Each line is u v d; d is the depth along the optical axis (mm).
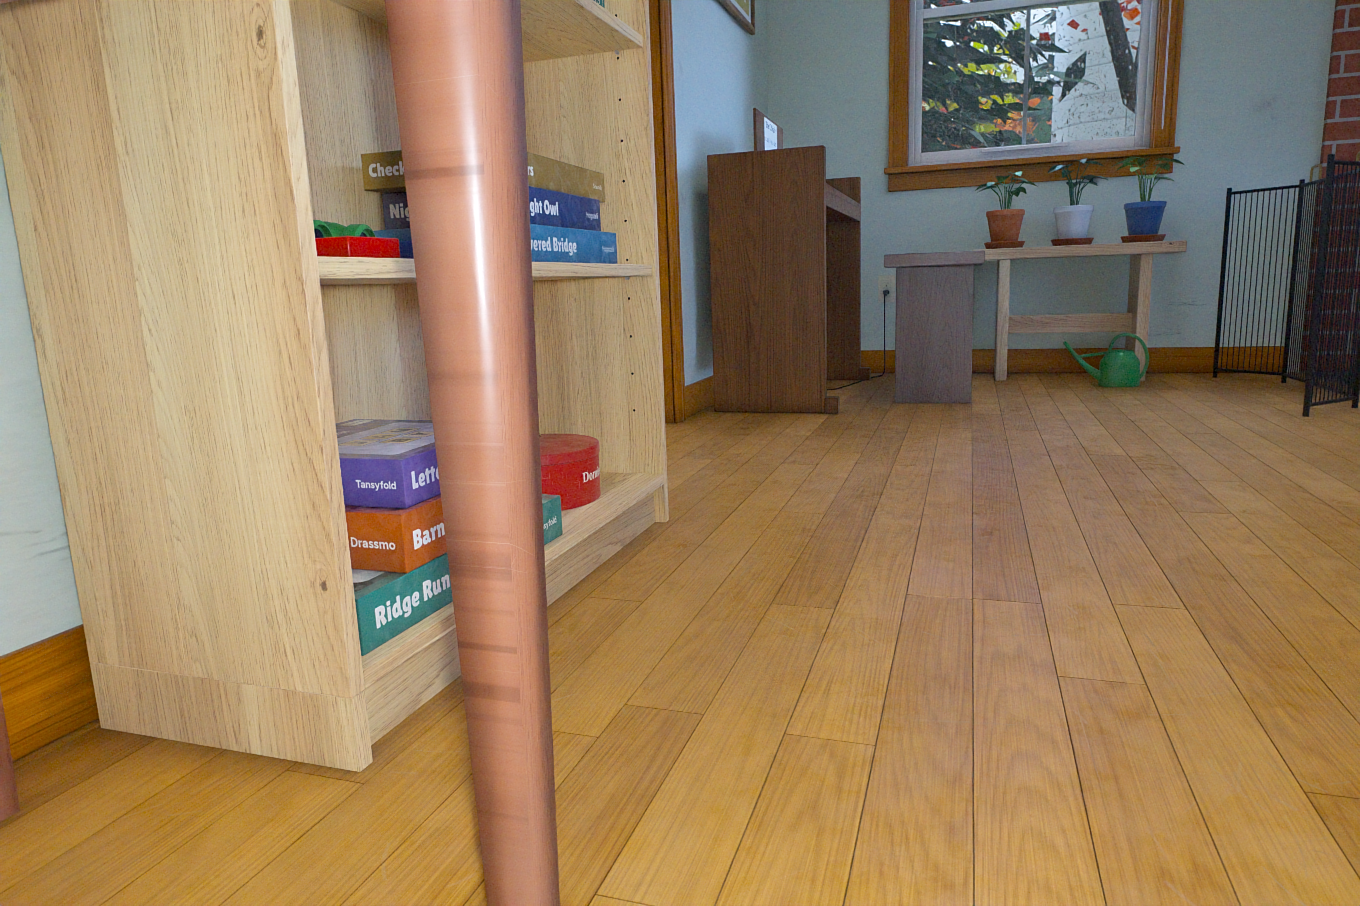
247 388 725
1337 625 998
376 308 1220
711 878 613
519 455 490
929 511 1541
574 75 1432
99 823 704
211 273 714
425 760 781
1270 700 833
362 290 1191
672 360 2583
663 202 2497
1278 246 3228
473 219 450
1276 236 3224
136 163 717
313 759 780
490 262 452
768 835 658
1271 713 809
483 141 441
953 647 977
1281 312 3264
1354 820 651
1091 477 1748
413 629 855
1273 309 3270
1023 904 577
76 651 856
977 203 3522
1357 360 2427
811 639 1013
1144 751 753
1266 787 695
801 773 739
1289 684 863
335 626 743
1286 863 607
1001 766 738
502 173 460
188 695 815
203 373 736
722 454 2118
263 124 672
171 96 694
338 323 1147
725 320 2743
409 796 726
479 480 481
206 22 670
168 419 758
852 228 3430
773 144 3092
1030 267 3504
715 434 2400
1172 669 904
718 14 2962
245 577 765
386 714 830
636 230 1448
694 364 2799
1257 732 777
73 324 773
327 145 1120
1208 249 3300
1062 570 1214
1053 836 645
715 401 2804
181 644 805
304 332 696
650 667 954
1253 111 3175
